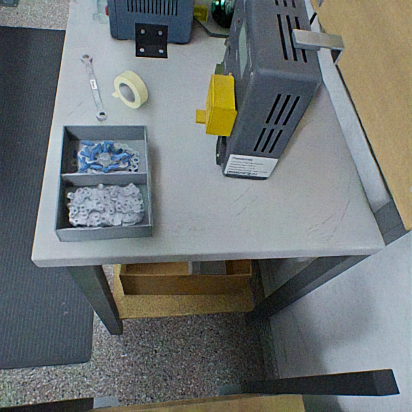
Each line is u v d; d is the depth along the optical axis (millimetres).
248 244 464
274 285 1085
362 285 643
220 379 1108
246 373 1127
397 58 447
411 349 526
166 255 442
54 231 401
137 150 510
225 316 1208
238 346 1165
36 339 1087
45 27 1811
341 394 494
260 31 373
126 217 438
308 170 542
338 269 647
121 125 489
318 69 355
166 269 1067
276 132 421
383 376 424
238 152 457
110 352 1102
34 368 1051
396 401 559
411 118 425
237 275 890
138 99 526
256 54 357
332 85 734
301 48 367
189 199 486
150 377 1083
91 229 408
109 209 439
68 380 1048
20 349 1067
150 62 613
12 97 1547
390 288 569
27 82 1603
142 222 454
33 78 1620
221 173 516
